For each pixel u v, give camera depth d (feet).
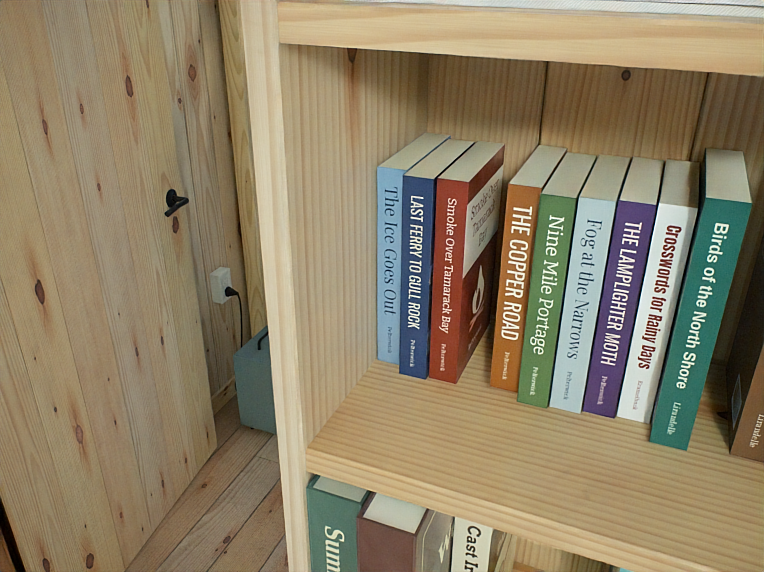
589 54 1.020
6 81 4.372
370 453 1.618
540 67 1.835
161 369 6.588
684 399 1.575
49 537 5.331
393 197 1.726
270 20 1.181
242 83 7.393
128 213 5.775
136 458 6.366
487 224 1.869
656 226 1.505
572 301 1.629
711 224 1.389
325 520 1.679
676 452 1.625
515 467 1.577
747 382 1.569
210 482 7.503
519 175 1.647
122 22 5.388
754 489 1.518
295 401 1.553
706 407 1.779
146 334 6.265
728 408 1.758
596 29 1.002
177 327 6.774
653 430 1.640
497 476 1.551
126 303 5.910
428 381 1.878
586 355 1.675
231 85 7.456
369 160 1.672
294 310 1.447
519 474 1.557
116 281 5.735
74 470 5.520
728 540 1.390
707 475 1.557
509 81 1.882
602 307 1.620
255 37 1.205
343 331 1.715
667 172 1.672
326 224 1.514
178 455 7.118
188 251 6.792
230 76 7.413
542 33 1.033
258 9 1.181
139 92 5.710
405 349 1.865
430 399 1.806
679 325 1.505
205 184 7.581
